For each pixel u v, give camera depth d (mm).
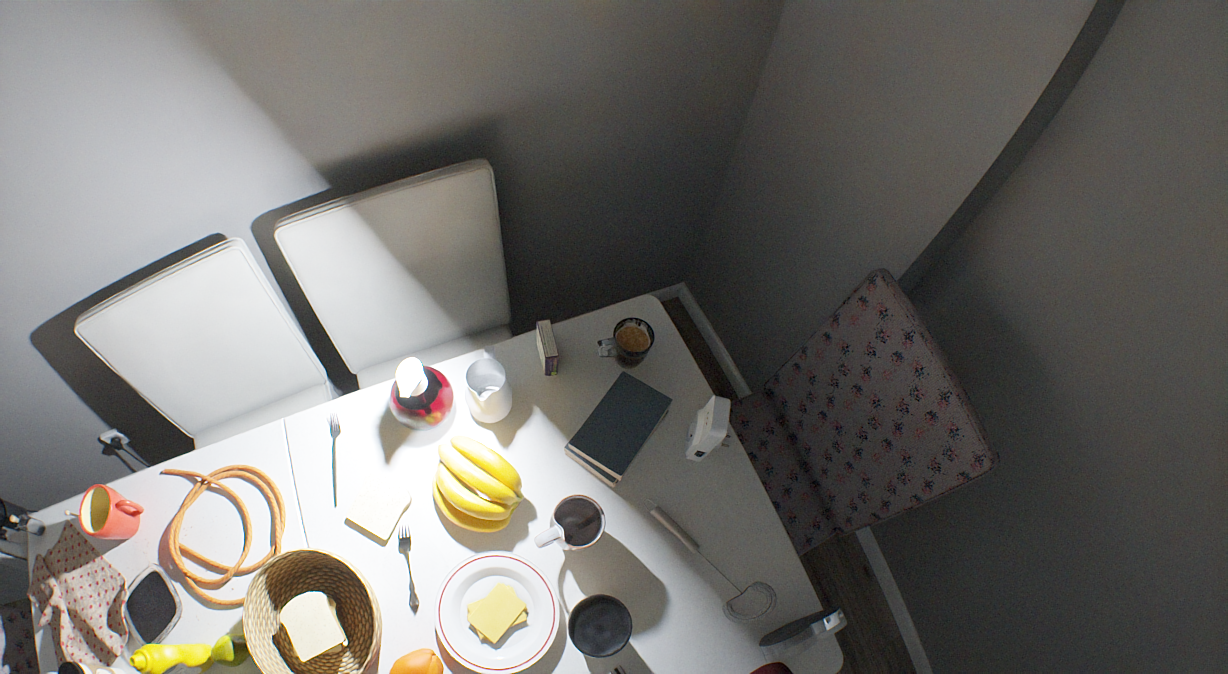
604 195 1332
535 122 1030
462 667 726
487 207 1041
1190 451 381
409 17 712
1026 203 677
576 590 790
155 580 729
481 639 744
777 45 997
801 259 1250
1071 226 587
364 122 864
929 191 779
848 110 894
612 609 649
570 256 1523
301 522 830
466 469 797
